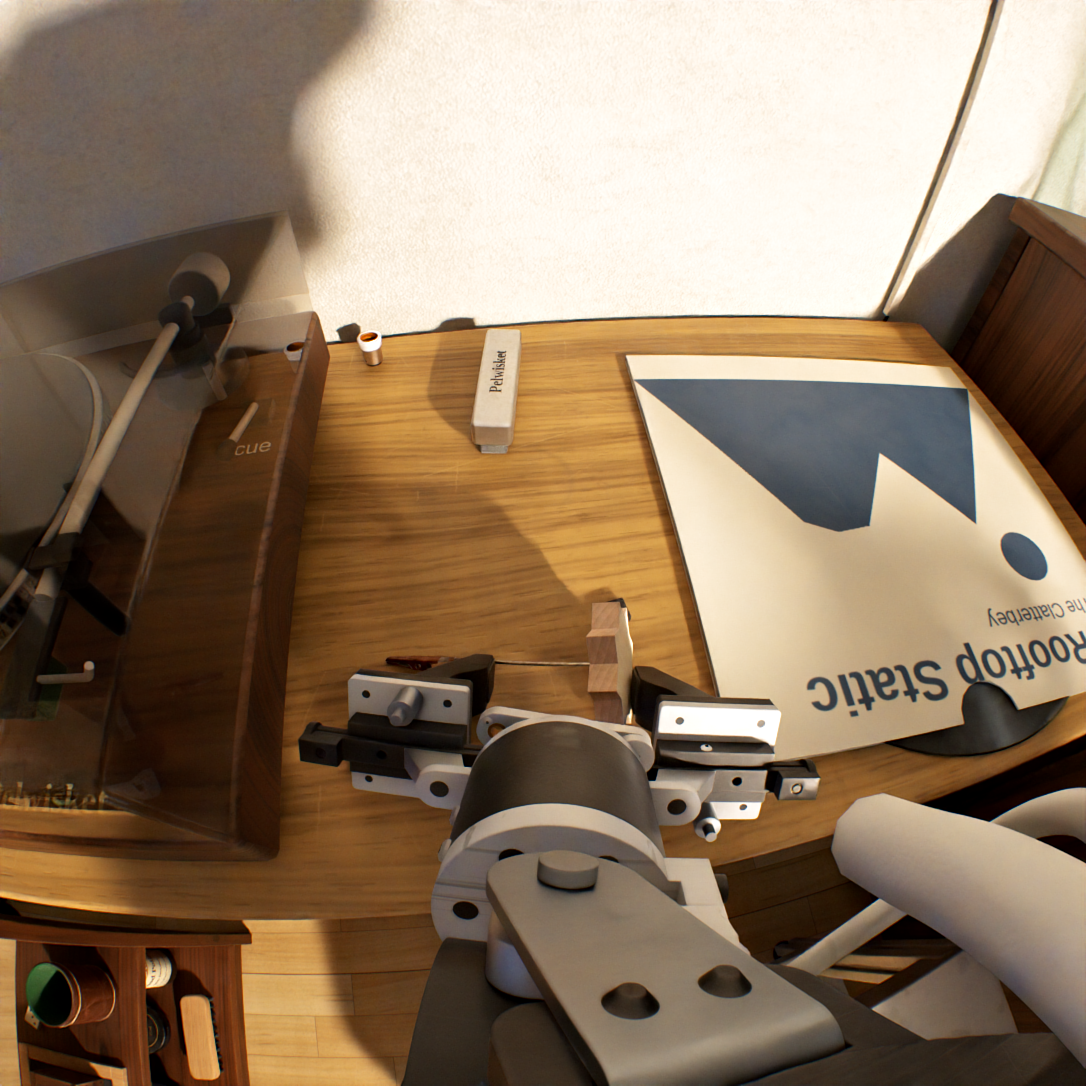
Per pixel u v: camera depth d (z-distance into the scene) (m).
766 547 0.322
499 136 0.347
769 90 0.332
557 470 0.362
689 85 0.328
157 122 0.285
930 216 0.412
